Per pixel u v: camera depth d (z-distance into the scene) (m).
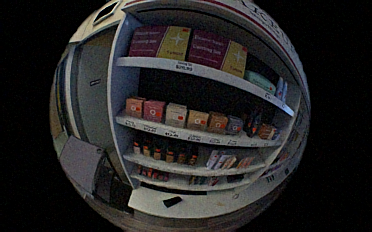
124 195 0.961
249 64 0.412
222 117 0.351
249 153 0.588
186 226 0.607
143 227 0.429
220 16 0.164
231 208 0.451
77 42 0.297
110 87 0.273
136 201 0.484
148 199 0.544
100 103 1.278
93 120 1.126
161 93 0.517
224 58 0.259
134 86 0.460
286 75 0.277
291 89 0.296
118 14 0.308
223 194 0.649
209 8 0.146
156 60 0.257
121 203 0.687
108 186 0.601
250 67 0.418
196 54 0.264
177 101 0.528
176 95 0.516
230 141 0.345
